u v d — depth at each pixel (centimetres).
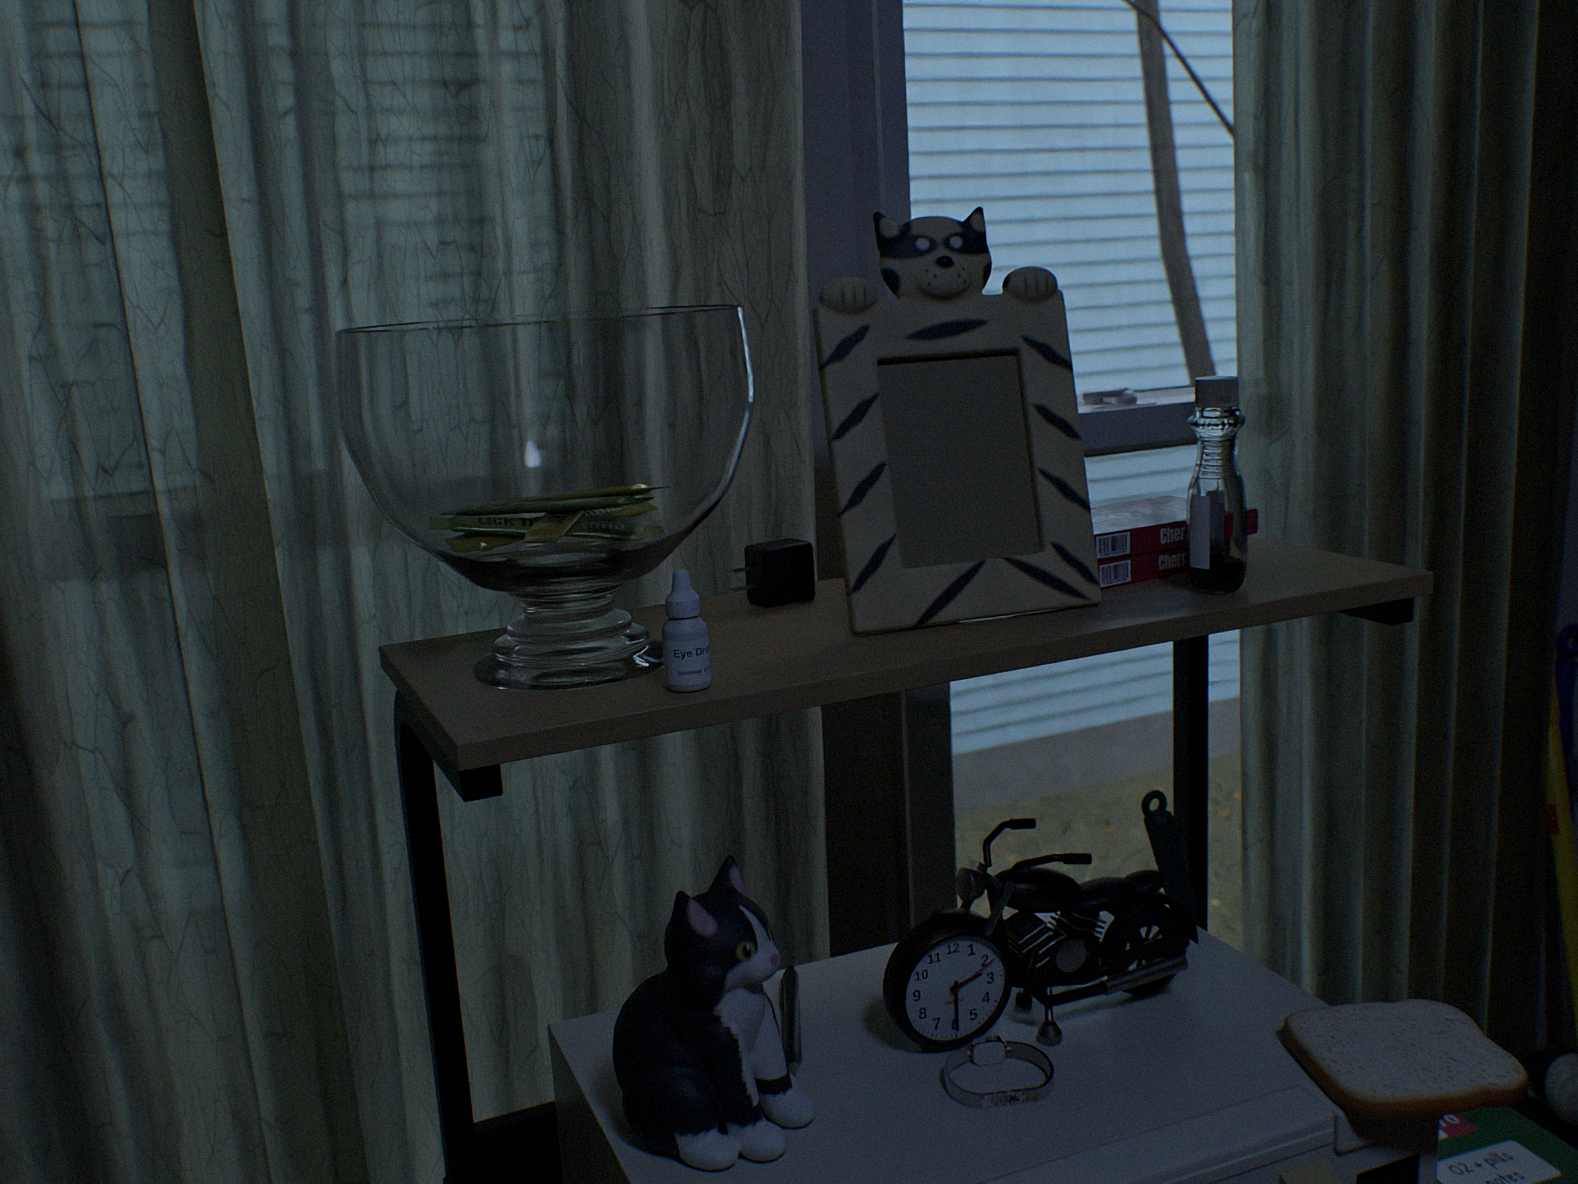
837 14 113.3
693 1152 79.6
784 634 91.7
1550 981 169.0
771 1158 79.9
